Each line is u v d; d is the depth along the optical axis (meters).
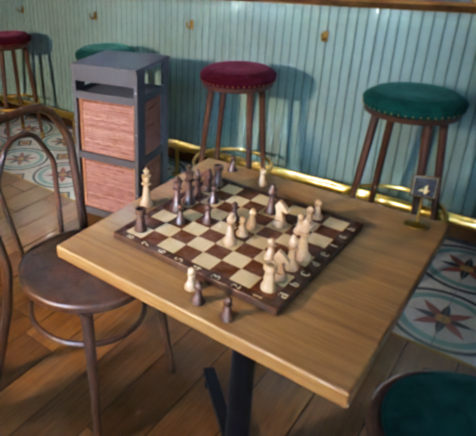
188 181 1.200
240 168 1.430
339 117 2.526
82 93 2.430
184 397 1.625
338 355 0.796
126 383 1.686
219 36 2.834
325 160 2.643
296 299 0.919
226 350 1.799
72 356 1.805
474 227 2.099
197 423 1.538
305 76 2.579
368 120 2.439
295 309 0.895
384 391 1.070
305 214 1.157
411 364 1.708
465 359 1.717
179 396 1.630
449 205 2.316
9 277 1.521
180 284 0.972
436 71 2.190
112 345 1.845
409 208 2.248
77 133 2.533
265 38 2.660
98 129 2.486
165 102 2.518
